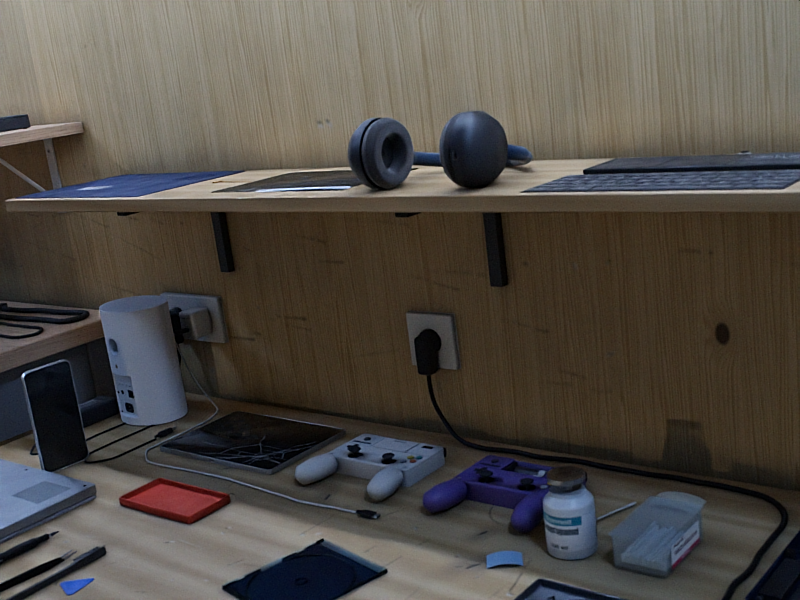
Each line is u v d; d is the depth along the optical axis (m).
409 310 1.596
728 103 1.214
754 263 1.247
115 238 1.997
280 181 1.509
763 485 1.317
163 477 1.559
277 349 1.803
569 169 1.267
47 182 2.084
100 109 1.920
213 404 1.830
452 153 1.177
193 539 1.342
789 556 1.097
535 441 1.518
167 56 1.772
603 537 1.214
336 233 1.645
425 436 1.589
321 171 1.568
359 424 1.674
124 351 1.764
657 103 1.267
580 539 1.163
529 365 1.487
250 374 1.864
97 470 1.621
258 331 1.820
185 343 1.954
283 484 1.478
